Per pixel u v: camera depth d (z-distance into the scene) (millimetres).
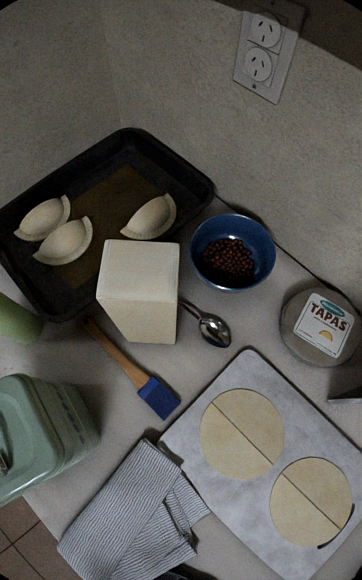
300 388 438
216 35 332
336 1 205
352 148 312
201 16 324
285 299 492
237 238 510
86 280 499
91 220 544
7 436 263
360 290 457
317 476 380
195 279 504
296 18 244
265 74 314
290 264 517
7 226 526
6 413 271
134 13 392
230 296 493
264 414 412
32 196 526
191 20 339
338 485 375
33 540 936
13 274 455
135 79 513
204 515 368
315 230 448
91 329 460
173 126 534
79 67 495
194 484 379
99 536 338
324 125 319
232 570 345
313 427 407
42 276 501
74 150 630
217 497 373
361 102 268
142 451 386
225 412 413
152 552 337
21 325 404
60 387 373
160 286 272
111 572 315
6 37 364
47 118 527
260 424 407
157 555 335
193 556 342
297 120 341
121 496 359
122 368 440
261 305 487
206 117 454
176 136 549
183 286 499
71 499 378
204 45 356
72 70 490
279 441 399
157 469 378
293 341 438
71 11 402
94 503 360
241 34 300
